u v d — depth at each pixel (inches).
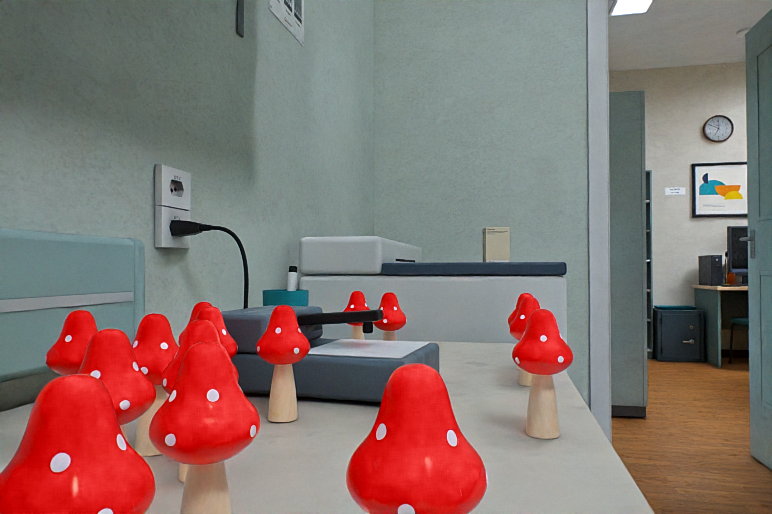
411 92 82.74
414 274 44.60
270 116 46.27
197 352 9.57
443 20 81.90
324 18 60.63
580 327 77.28
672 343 217.22
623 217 136.14
